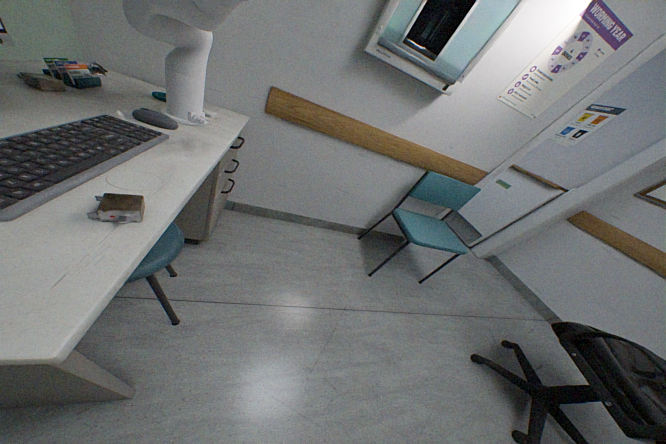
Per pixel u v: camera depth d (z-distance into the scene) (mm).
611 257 1627
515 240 2118
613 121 1832
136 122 587
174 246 584
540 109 1126
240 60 869
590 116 1975
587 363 862
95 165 383
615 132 1802
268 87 949
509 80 1009
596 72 1013
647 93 1706
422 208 1657
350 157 1257
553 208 1890
